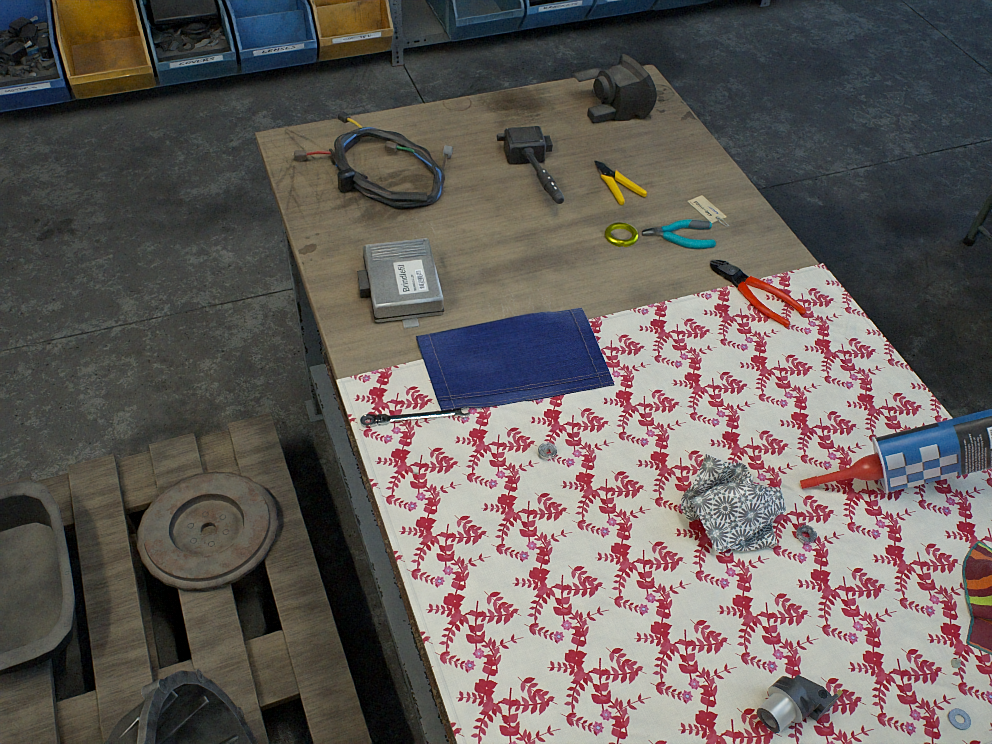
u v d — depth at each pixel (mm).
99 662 1865
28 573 1979
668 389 1499
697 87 3501
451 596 1255
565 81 2050
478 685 1179
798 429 1457
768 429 1455
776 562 1306
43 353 2562
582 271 1668
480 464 1393
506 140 1847
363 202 1767
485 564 1288
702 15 3837
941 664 1219
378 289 1564
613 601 1259
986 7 3963
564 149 1894
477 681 1182
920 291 2842
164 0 3182
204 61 3139
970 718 1174
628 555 1305
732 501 1285
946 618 1261
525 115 1964
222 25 3265
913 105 3476
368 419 1437
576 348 1541
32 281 2735
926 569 1307
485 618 1237
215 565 1975
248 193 3021
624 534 1326
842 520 1354
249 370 2550
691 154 1898
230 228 2911
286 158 1843
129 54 3307
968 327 2752
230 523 2061
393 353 1529
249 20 3213
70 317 2650
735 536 1295
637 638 1227
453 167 1844
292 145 1870
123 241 2857
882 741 1152
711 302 1628
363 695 1990
